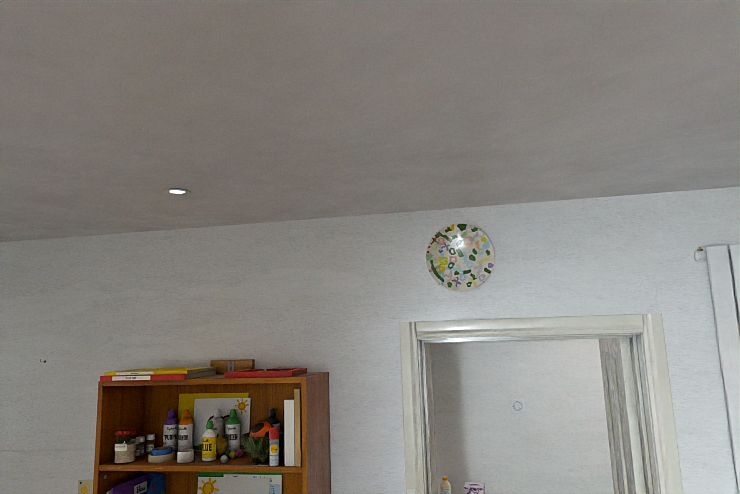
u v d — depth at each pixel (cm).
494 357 375.9
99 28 90.1
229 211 217.7
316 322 228.9
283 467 194.0
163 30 91.0
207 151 148.7
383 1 84.9
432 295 220.9
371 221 230.4
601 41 98.8
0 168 158.2
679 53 104.2
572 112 130.1
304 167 164.9
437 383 381.0
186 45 95.7
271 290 234.9
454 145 149.9
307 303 230.9
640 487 209.7
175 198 195.8
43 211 209.0
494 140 147.0
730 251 194.3
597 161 168.2
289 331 230.7
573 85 115.9
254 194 193.6
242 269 239.0
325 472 211.7
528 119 133.4
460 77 110.5
